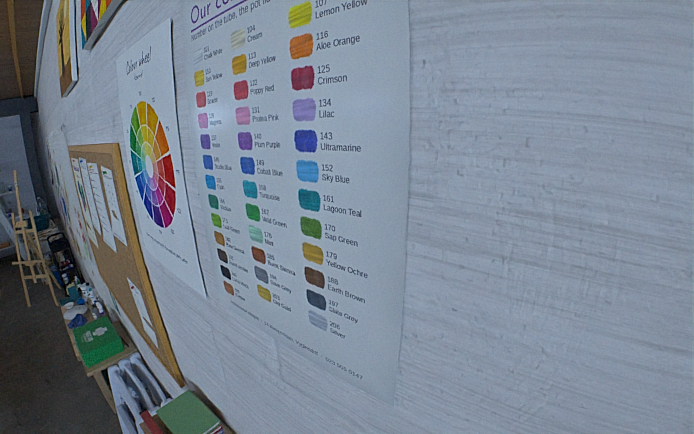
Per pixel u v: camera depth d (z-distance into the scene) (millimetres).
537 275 162
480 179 169
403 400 260
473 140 165
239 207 329
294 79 231
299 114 238
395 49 175
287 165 262
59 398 1822
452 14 152
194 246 444
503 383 193
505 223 167
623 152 118
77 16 753
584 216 138
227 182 332
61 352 2320
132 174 575
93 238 1266
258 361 440
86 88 770
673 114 98
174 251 507
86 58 718
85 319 1906
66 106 1186
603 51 111
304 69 222
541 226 154
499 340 190
